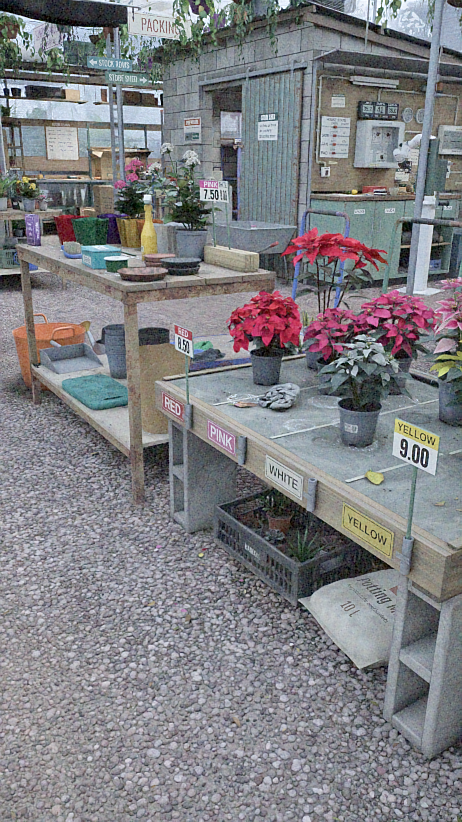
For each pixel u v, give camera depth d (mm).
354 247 2130
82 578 2004
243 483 2618
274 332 1990
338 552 1905
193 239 2607
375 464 1559
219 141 9436
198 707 1527
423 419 1842
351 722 1499
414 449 1184
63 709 1524
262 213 7394
